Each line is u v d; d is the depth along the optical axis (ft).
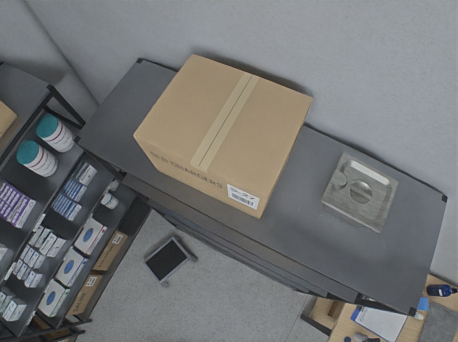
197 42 2.571
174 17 2.388
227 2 1.973
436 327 4.360
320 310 6.552
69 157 4.190
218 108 2.073
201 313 7.338
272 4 1.809
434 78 1.637
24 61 3.753
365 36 1.668
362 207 2.225
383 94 2.015
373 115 2.274
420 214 2.486
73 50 4.009
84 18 3.041
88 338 7.080
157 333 7.156
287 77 2.422
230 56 2.538
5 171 4.138
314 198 2.568
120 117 2.915
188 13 2.265
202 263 7.808
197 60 2.243
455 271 4.189
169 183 2.646
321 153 2.722
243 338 7.090
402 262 2.339
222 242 4.935
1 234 3.768
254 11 1.939
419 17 1.354
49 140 3.815
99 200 5.285
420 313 4.523
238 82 2.154
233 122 2.029
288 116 2.039
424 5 1.277
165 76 3.089
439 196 2.541
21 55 3.654
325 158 2.703
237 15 2.049
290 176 2.646
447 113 1.808
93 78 4.673
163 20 2.491
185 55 2.851
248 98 2.099
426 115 1.943
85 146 2.806
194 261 7.719
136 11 2.533
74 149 4.236
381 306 2.687
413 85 1.786
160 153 2.085
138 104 2.966
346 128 2.624
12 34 3.344
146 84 3.058
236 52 2.449
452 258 3.824
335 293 3.443
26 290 4.638
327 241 2.430
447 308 4.465
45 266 4.801
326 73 2.146
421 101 1.862
